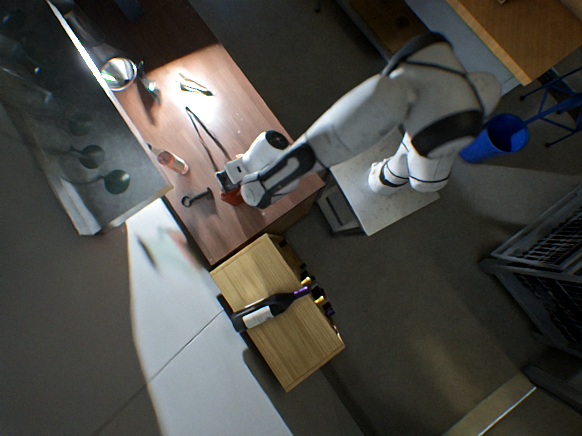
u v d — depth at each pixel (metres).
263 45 2.090
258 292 0.860
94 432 0.317
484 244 1.855
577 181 1.911
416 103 0.352
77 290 0.420
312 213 1.898
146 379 0.430
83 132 0.562
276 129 1.003
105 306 0.449
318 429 0.941
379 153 1.009
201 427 0.469
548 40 1.111
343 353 1.764
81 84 0.577
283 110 2.011
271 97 2.027
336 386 1.599
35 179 0.490
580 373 1.508
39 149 0.550
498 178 1.920
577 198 1.766
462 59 1.310
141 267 0.611
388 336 1.776
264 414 0.683
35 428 0.272
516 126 1.671
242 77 1.035
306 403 0.997
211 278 0.943
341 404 1.459
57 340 0.346
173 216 0.996
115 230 0.612
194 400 0.495
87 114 0.567
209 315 0.756
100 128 0.562
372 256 1.852
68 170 0.550
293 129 1.989
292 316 0.849
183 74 1.039
